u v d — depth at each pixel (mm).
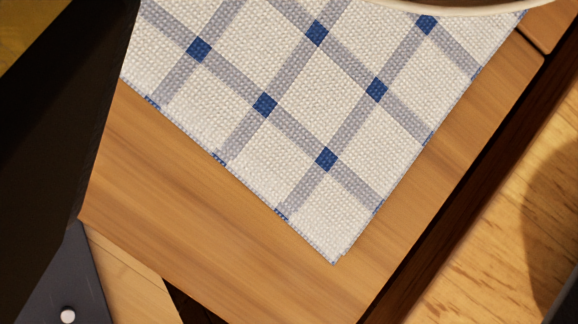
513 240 433
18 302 62
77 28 56
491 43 354
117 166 331
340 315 363
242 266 349
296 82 338
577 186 436
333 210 351
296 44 336
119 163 331
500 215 429
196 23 326
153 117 331
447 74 352
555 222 437
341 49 340
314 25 336
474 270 431
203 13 326
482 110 361
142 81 325
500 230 430
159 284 1293
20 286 61
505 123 469
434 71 350
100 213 333
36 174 53
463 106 358
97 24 58
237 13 329
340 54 341
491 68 358
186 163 337
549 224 436
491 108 362
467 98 358
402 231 362
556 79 438
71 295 1252
